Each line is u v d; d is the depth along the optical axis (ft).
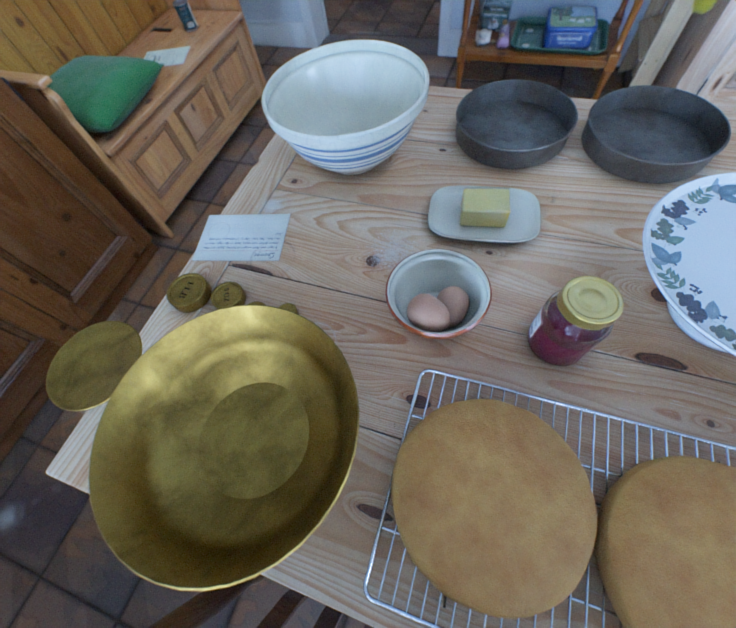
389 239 1.856
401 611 1.086
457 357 1.516
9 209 3.560
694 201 1.394
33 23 4.439
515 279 1.664
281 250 1.899
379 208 1.966
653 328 1.484
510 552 1.029
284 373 1.101
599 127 2.065
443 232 1.811
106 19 5.184
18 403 4.030
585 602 1.056
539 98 2.188
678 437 1.286
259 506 0.937
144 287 5.142
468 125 2.196
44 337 4.119
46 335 4.134
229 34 5.684
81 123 4.195
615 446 1.294
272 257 1.879
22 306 3.838
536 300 1.602
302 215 2.003
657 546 1.002
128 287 5.130
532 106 2.216
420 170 2.074
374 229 1.899
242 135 6.610
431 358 1.526
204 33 5.447
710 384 1.359
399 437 1.389
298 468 0.984
